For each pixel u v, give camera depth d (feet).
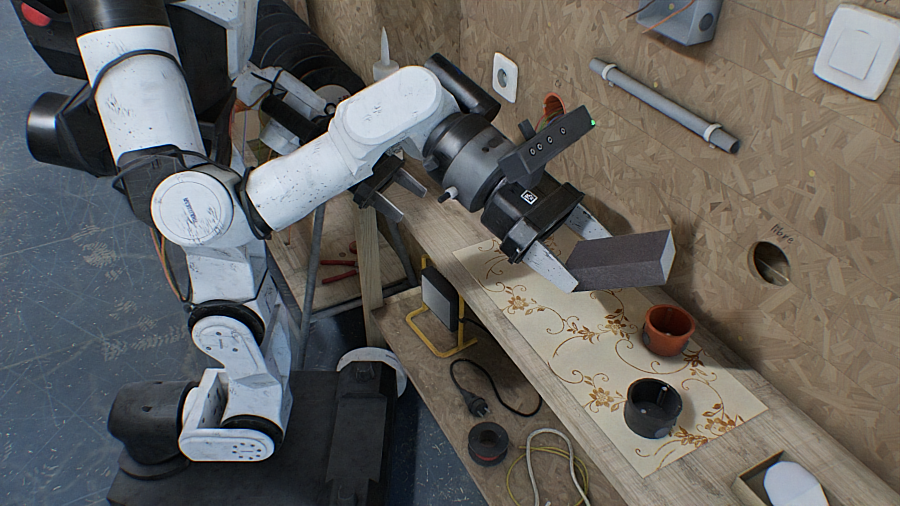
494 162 2.193
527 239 2.123
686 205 3.238
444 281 5.262
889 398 2.574
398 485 5.540
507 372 5.241
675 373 3.131
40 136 3.224
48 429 5.924
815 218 2.621
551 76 3.914
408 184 3.734
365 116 2.222
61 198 8.695
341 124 2.251
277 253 6.635
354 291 6.216
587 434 2.864
